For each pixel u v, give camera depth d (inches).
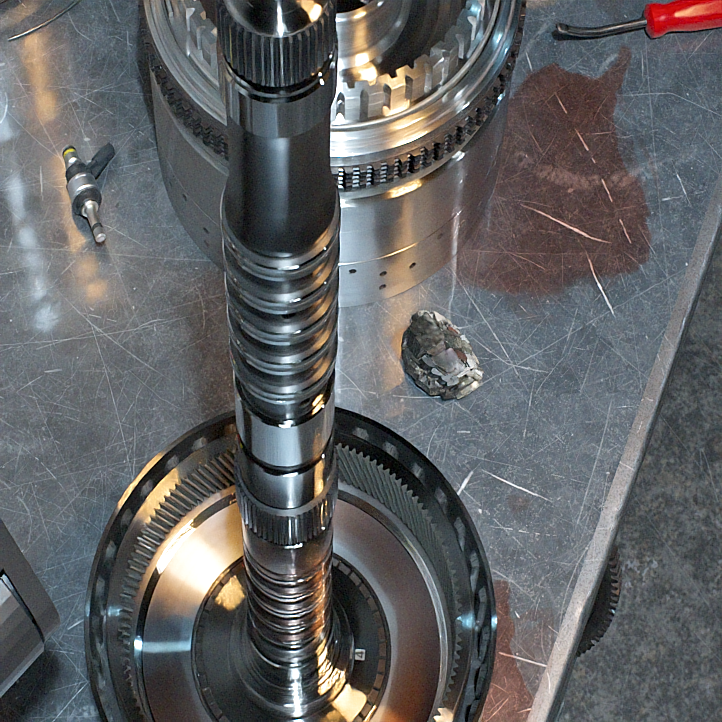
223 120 44.34
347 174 44.54
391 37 46.48
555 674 45.94
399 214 46.66
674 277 50.32
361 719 43.05
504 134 51.88
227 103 25.72
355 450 43.75
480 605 43.10
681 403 88.56
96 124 51.60
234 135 26.43
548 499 47.73
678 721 82.53
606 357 49.33
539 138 51.84
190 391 48.57
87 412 48.25
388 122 44.34
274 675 42.19
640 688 83.08
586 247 50.56
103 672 42.93
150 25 45.34
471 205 49.10
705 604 84.70
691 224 50.97
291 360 30.71
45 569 46.56
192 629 43.78
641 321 49.77
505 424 48.49
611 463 48.16
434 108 44.37
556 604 46.64
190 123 45.52
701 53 53.17
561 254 50.44
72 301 49.47
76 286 49.64
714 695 83.04
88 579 46.50
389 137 44.26
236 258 28.60
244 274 29.19
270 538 36.26
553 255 50.42
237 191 27.54
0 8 53.03
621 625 84.21
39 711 45.14
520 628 46.37
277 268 28.33
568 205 51.04
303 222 27.78
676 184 51.45
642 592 84.84
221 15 24.40
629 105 52.39
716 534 86.04
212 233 48.79
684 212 51.11
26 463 47.64
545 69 52.73
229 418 44.03
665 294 50.11
